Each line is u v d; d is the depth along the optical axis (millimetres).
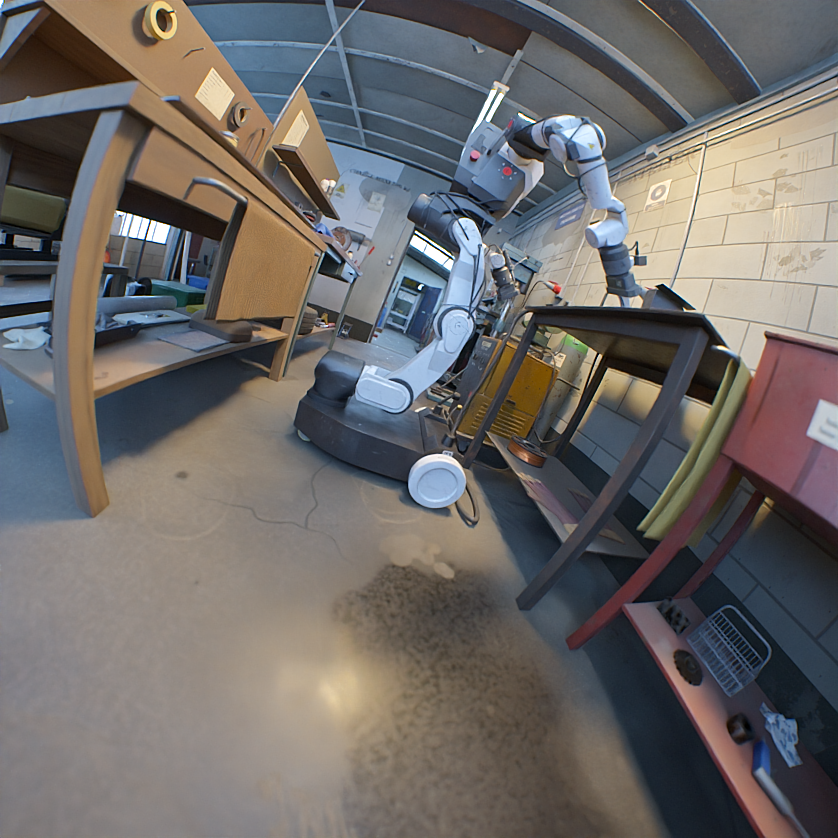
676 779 184
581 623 672
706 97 492
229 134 670
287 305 1014
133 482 506
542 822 165
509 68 1057
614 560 992
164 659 256
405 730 318
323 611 489
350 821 153
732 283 694
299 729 266
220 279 556
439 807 195
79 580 253
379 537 761
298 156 1150
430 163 3074
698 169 782
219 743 191
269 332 1279
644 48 449
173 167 274
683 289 962
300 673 355
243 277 607
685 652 356
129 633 251
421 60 1205
